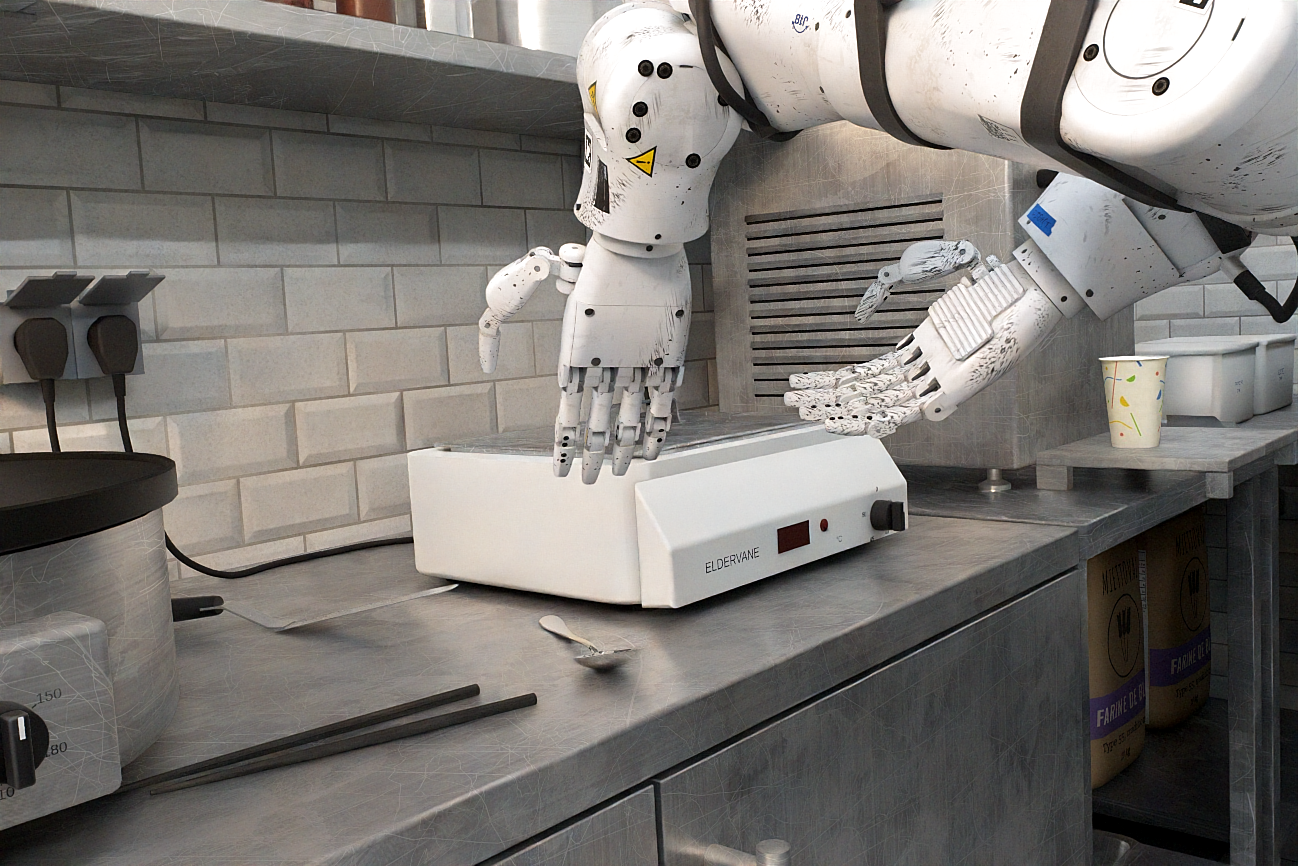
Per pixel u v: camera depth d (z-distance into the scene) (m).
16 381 1.070
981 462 1.490
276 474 1.325
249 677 0.860
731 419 1.231
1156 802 2.161
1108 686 2.216
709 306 1.904
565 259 0.711
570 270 0.715
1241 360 2.063
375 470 1.425
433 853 0.605
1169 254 0.702
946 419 1.515
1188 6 0.380
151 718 0.654
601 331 0.724
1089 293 0.699
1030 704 1.158
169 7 0.927
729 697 0.791
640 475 0.966
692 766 0.763
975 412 1.488
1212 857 2.362
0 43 0.967
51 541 0.584
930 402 0.733
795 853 0.854
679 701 0.755
